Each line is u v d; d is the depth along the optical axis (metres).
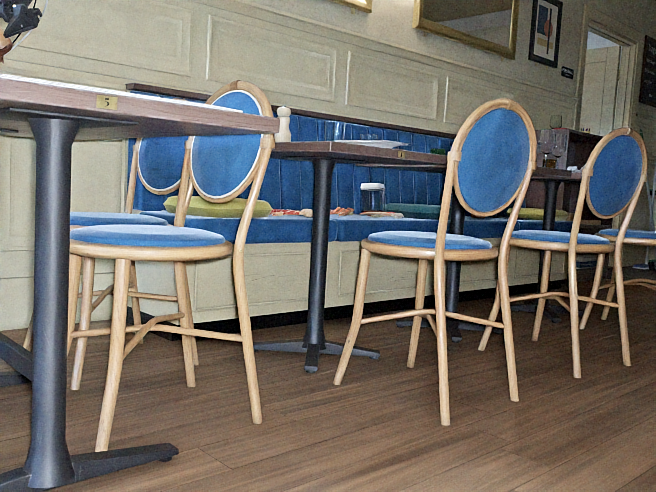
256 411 1.639
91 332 1.625
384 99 3.748
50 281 1.177
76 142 2.567
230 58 3.014
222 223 2.405
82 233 1.465
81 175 2.596
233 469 1.377
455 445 1.576
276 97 3.211
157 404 1.743
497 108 1.724
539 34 4.798
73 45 2.515
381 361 2.305
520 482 1.393
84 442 1.471
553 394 2.032
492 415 1.806
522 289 4.117
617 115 6.087
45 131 1.145
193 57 2.876
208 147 1.734
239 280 1.580
